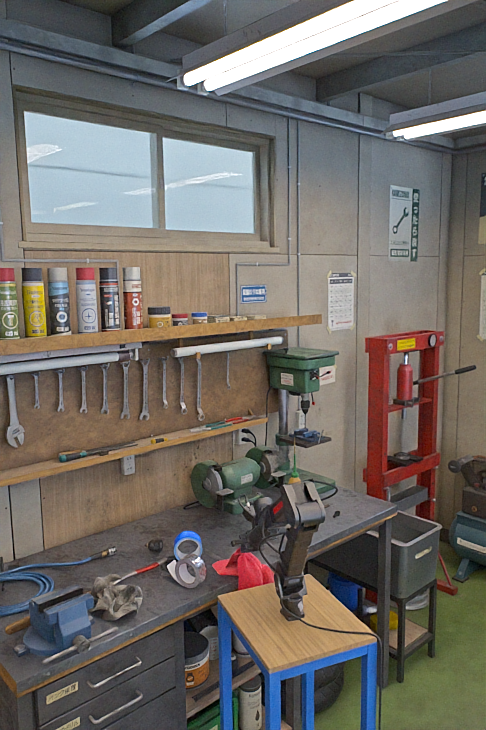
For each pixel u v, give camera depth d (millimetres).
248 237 2780
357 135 3107
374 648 1600
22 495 2090
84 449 2211
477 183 3626
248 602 1772
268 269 2777
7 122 1932
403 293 3531
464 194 3692
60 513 2197
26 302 1899
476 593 3418
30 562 2073
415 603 3270
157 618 1731
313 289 2999
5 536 2068
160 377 2405
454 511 3989
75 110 2142
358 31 1446
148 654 1735
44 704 1528
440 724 2438
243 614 1710
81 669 1591
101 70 2091
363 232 3217
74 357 1992
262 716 2311
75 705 1589
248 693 2190
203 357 2543
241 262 2662
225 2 2045
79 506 2246
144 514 2448
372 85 2651
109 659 1647
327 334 3106
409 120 2503
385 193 3318
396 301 3492
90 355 2031
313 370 2647
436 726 2428
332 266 3079
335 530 2290
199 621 2342
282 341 2607
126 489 2378
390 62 2552
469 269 3724
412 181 3479
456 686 2659
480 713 2496
